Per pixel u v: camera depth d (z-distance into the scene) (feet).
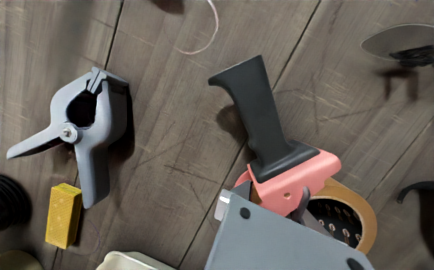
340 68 0.442
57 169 0.613
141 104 0.524
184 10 0.453
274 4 0.427
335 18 0.420
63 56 0.515
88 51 0.506
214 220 0.587
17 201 0.627
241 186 0.374
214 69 0.477
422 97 0.436
